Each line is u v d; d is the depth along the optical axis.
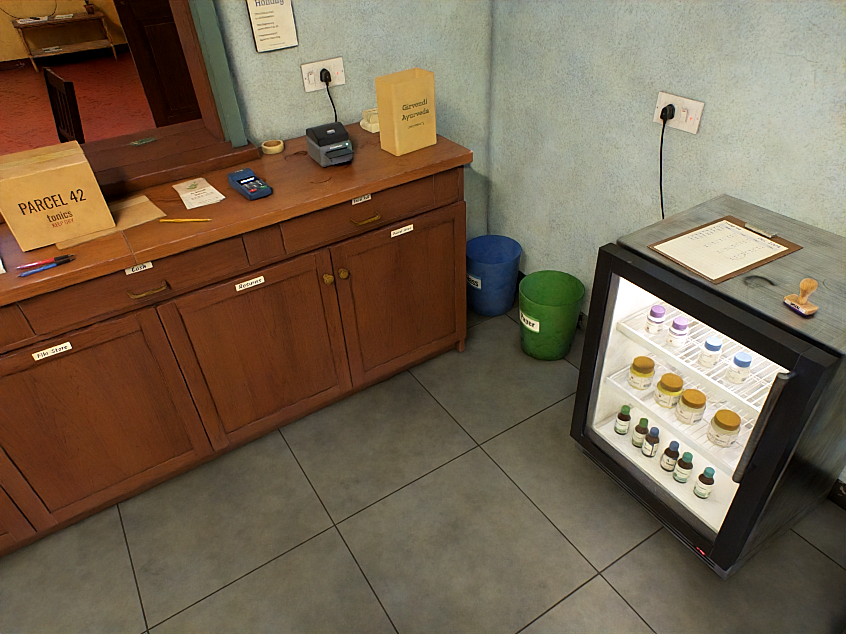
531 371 2.496
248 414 2.127
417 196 2.051
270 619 1.723
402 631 1.673
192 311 1.802
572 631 1.650
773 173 1.701
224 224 1.708
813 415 1.318
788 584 1.727
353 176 1.933
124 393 1.820
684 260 1.503
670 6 1.785
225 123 2.088
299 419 2.349
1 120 5.682
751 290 1.392
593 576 1.770
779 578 1.742
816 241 1.546
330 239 1.954
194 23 1.889
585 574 1.777
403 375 2.521
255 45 2.015
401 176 1.941
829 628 1.629
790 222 1.631
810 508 1.841
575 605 1.705
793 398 1.267
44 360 1.632
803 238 1.561
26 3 7.052
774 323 1.310
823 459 1.591
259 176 1.973
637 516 1.922
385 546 1.884
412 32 2.301
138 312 1.708
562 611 1.694
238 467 2.174
